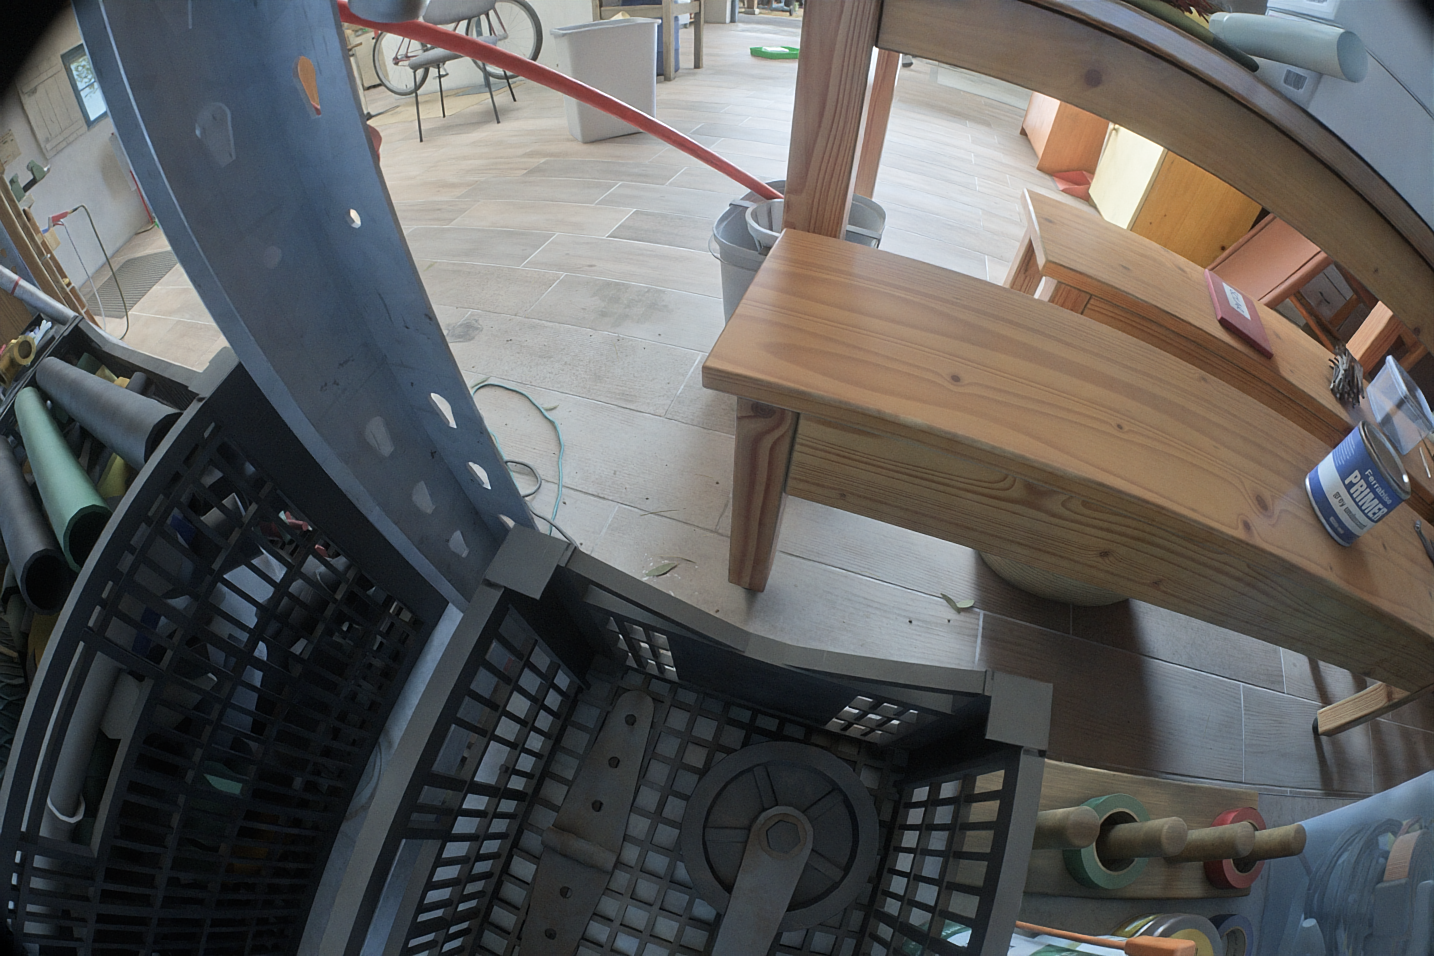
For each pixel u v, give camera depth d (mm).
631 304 1124
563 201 1440
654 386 981
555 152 1718
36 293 218
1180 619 754
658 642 246
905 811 261
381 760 266
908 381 412
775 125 1943
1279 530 354
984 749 195
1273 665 697
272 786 183
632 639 253
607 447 896
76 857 59
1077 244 613
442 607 321
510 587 178
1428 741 528
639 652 273
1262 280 1006
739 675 249
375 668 298
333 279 114
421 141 1971
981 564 803
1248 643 725
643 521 818
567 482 852
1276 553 339
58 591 101
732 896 213
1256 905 206
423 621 304
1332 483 345
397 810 133
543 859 241
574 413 936
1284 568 341
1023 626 746
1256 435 426
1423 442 534
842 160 494
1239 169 314
